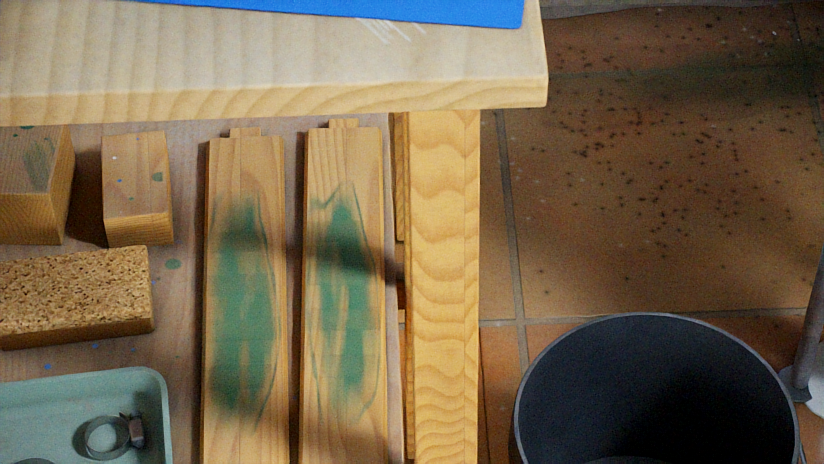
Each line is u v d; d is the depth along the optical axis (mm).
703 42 1927
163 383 1238
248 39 845
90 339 1292
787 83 1883
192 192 1388
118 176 1351
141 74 830
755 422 1456
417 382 1120
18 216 1330
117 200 1335
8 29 851
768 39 1928
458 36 844
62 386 1245
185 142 1423
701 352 1461
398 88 829
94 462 1226
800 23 1944
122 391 1256
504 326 1681
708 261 1729
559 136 1840
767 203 1777
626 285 1711
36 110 830
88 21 854
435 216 1037
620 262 1730
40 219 1332
